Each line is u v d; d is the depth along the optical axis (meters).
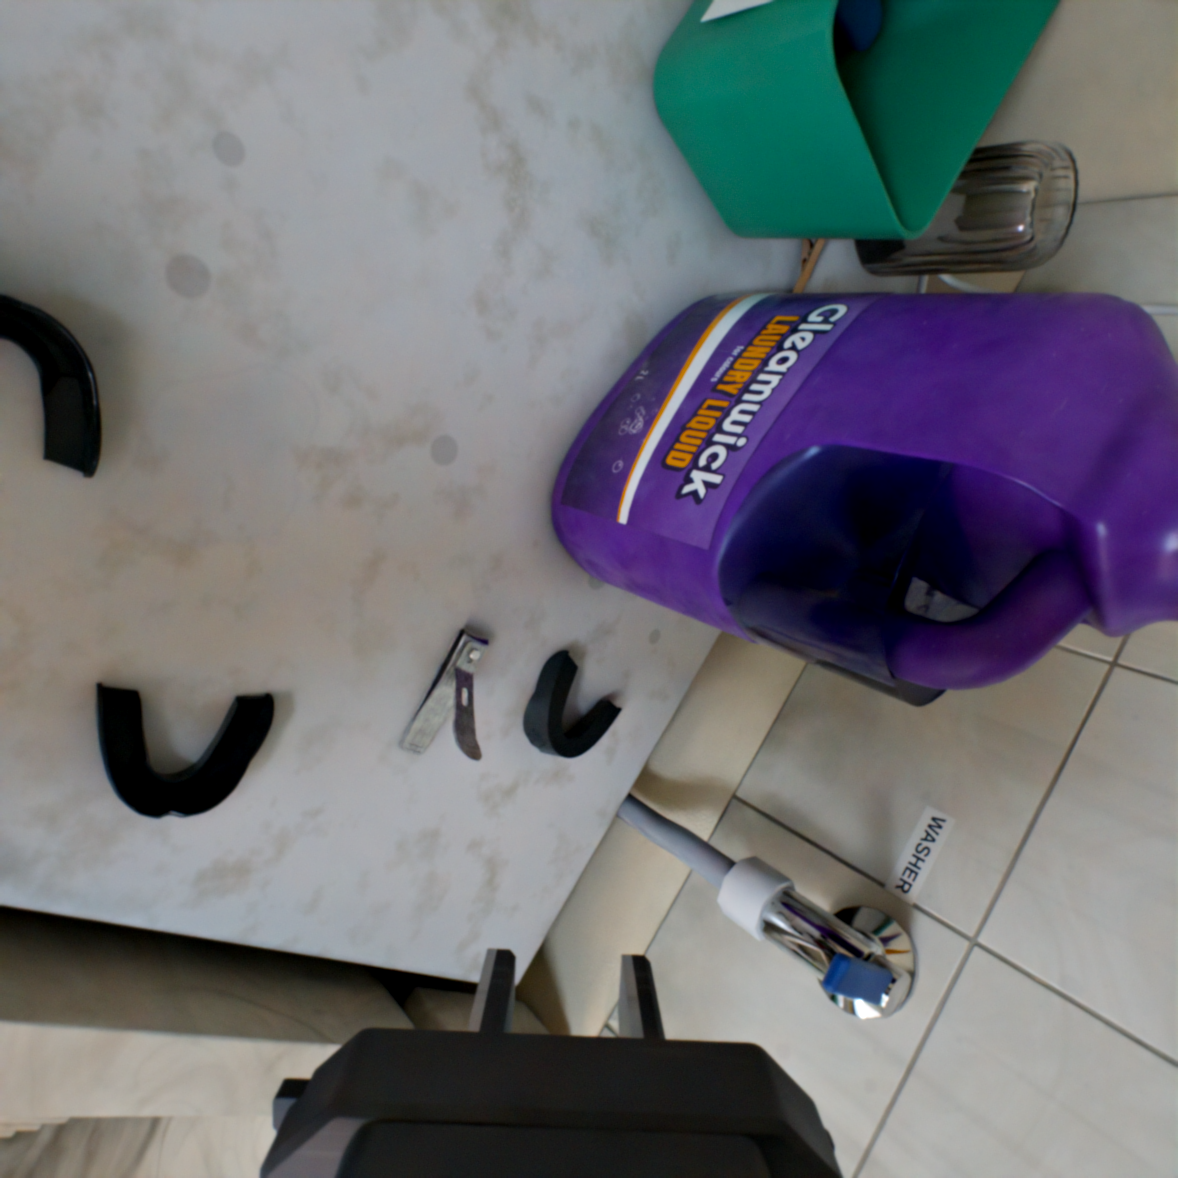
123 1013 0.296
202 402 0.273
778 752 0.487
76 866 0.290
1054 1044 0.345
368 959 0.390
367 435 0.314
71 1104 0.283
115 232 0.245
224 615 0.299
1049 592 0.243
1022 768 0.402
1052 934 0.363
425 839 0.391
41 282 0.237
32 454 0.247
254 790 0.326
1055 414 0.242
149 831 0.303
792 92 0.300
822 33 0.277
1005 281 0.557
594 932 0.514
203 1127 0.448
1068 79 0.476
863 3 0.393
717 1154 0.151
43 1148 0.524
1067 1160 0.325
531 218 0.333
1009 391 0.252
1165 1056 0.323
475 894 0.424
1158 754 0.370
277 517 0.301
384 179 0.291
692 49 0.327
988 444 0.245
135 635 0.281
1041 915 0.369
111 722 0.281
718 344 0.353
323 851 0.356
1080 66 0.466
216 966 0.361
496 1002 0.209
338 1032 0.364
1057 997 0.352
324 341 0.294
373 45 0.276
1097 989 0.344
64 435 0.249
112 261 0.246
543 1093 0.161
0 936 0.299
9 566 0.251
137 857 0.303
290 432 0.295
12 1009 0.268
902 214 0.355
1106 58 0.454
